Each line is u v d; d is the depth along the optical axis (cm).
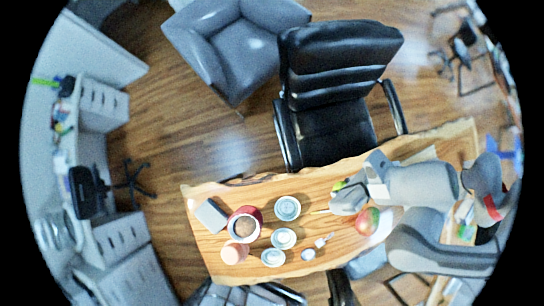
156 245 137.5
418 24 133.5
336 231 56.8
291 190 58.4
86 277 47.7
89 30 57.3
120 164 143.5
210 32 88.5
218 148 138.1
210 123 139.4
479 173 22.8
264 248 57.8
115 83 135.1
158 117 142.6
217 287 92.1
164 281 122.7
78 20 41.1
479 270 6.3
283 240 56.8
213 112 139.7
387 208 56.0
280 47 48.7
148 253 121.0
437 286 50.1
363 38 39.8
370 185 29.6
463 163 53.4
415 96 131.0
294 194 58.3
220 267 58.2
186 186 60.6
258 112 137.7
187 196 60.1
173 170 139.5
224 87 80.9
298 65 49.3
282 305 102.6
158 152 141.1
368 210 51.5
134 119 144.5
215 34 93.9
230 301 79.9
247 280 57.5
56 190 66.3
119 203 141.9
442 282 49.9
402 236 19.2
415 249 16.3
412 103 131.0
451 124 55.3
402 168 26.0
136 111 144.8
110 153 145.1
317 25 41.0
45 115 57.8
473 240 49.5
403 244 18.3
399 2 136.1
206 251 58.8
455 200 15.1
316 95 69.9
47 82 48.3
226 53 90.2
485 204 19.5
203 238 59.1
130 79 142.2
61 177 59.3
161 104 143.1
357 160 57.6
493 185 17.6
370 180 30.4
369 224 48.4
